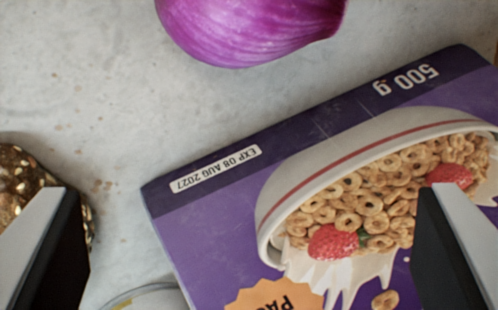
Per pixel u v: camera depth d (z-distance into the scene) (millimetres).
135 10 287
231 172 333
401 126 330
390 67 361
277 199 314
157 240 367
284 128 347
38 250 82
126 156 329
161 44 302
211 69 319
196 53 262
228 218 312
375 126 334
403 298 261
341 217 298
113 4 282
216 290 285
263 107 344
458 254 79
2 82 282
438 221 87
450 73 350
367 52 349
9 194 288
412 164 311
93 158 322
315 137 338
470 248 79
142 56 302
